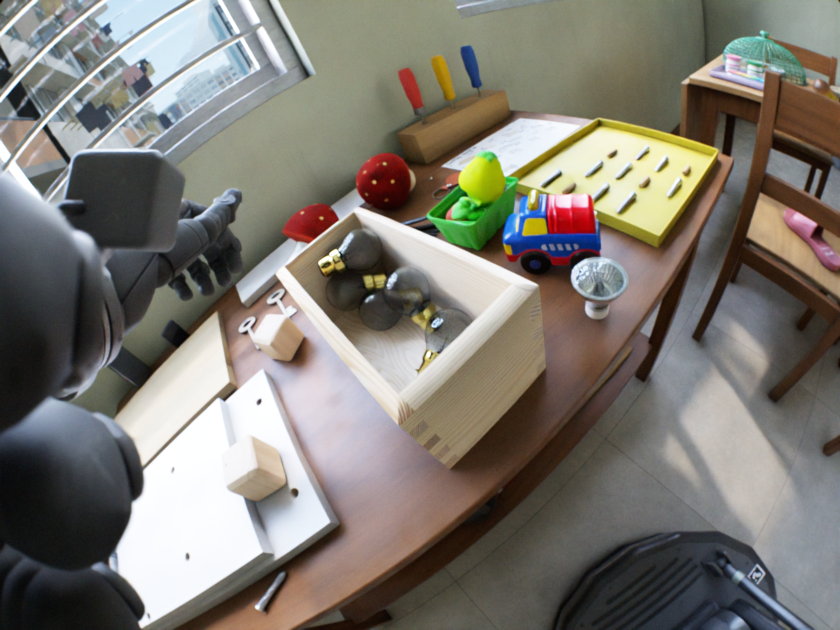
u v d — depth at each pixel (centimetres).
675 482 66.1
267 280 51.9
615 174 40.1
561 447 69.5
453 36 58.9
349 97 56.0
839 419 43.7
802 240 45.6
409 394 17.6
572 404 24.2
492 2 61.7
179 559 22.0
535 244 30.8
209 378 41.0
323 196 64.6
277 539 23.1
